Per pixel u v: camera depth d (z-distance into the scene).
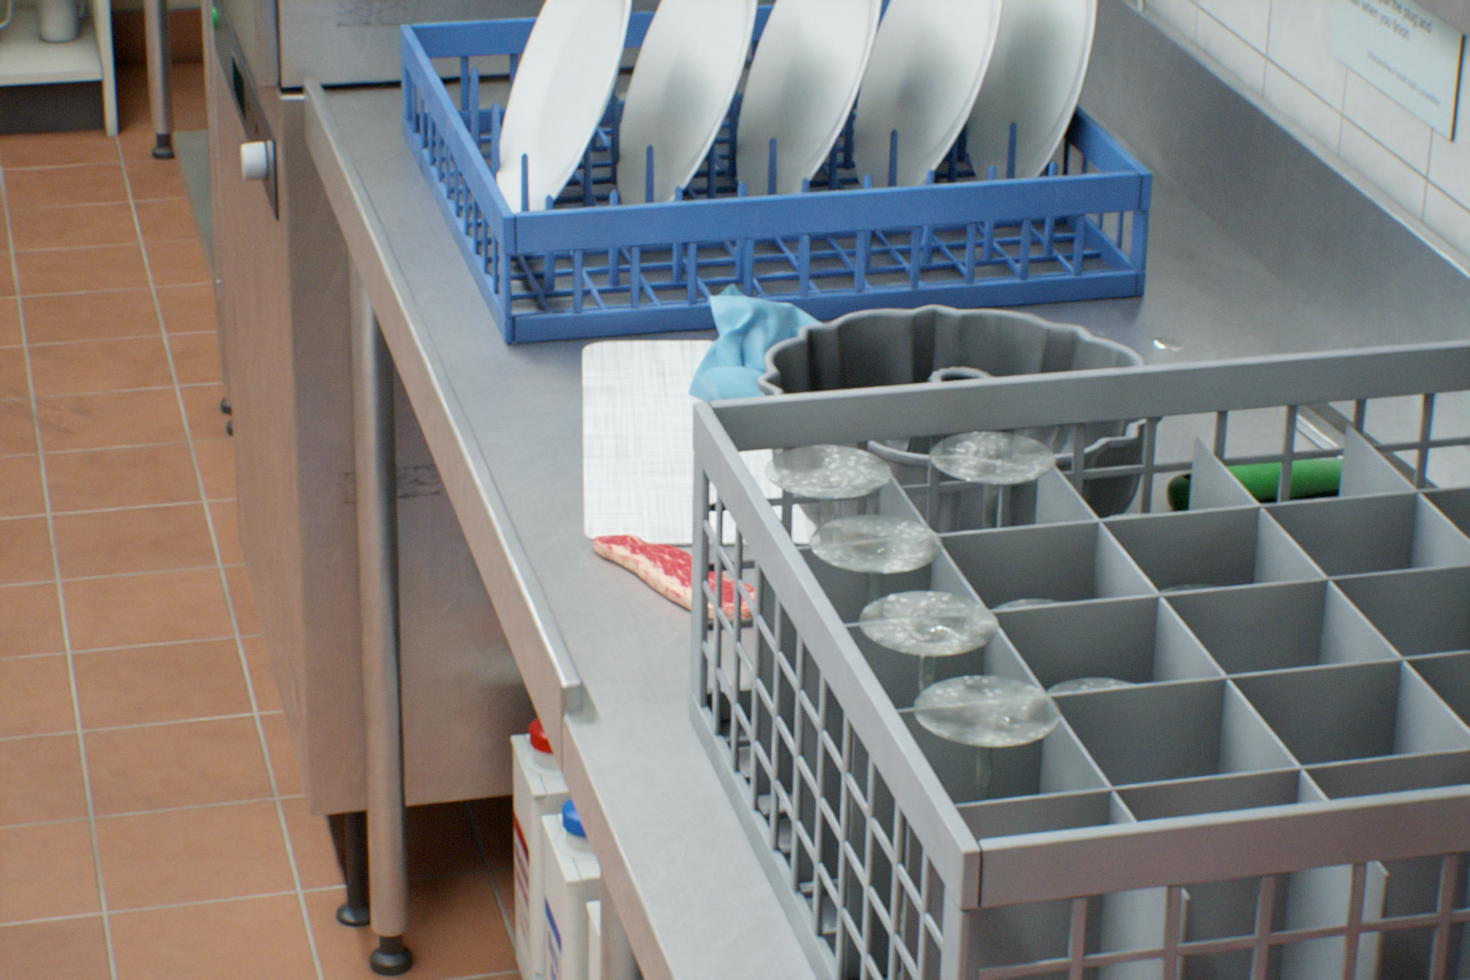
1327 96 2.521
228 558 4.193
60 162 5.581
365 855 3.535
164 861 3.517
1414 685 1.654
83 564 4.171
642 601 2.068
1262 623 1.750
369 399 3.067
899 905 1.524
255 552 3.673
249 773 3.692
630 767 1.875
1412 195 2.391
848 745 1.585
